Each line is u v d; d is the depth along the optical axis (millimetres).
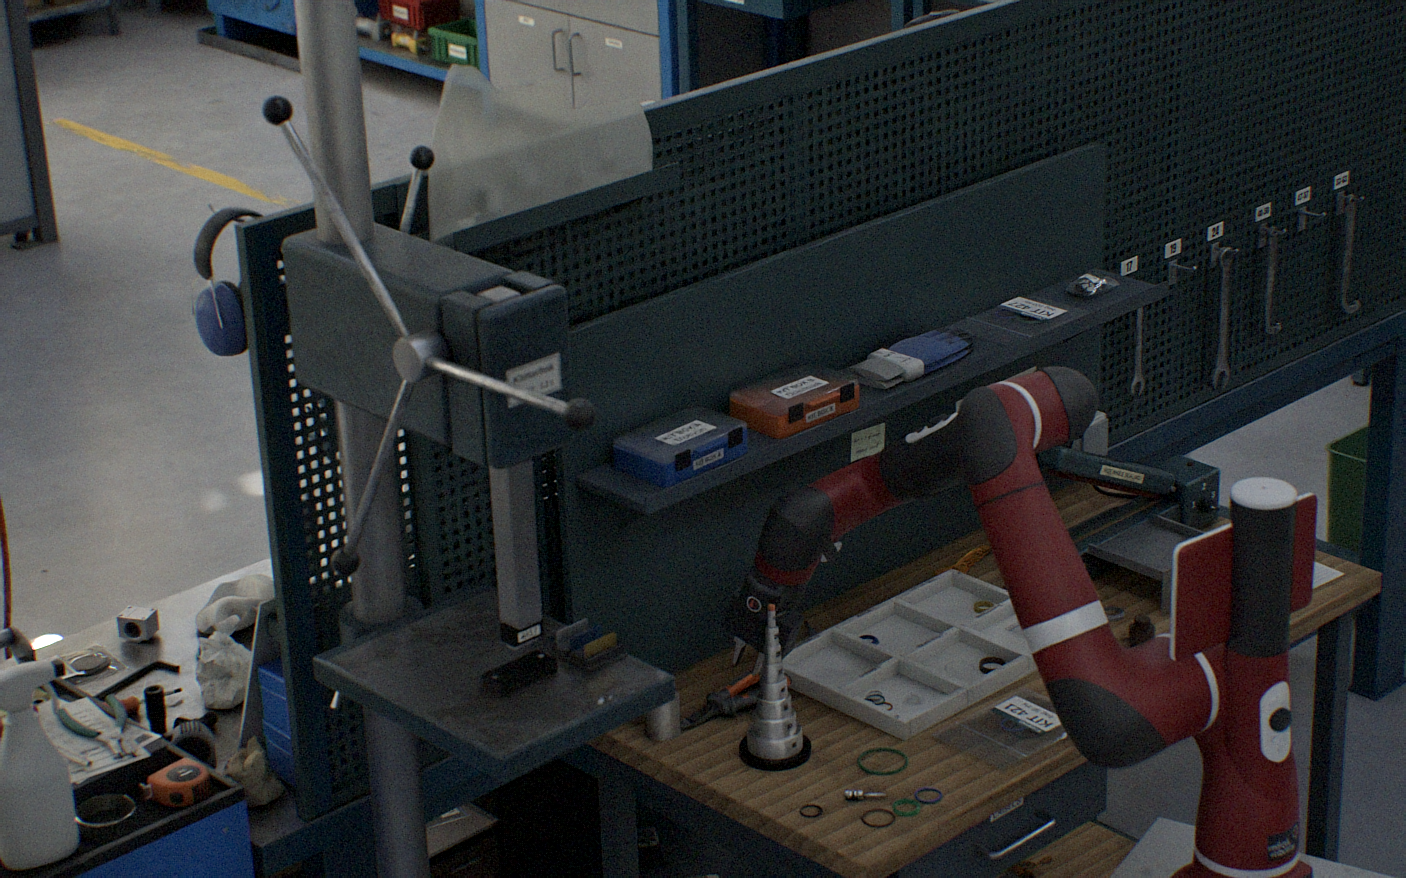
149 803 3657
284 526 3588
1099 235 4563
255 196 9253
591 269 3845
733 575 4145
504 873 4586
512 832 4775
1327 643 4390
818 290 4107
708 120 3928
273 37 11179
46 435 7383
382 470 3275
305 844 3750
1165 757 5614
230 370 7781
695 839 4877
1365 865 5220
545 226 3620
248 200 9218
